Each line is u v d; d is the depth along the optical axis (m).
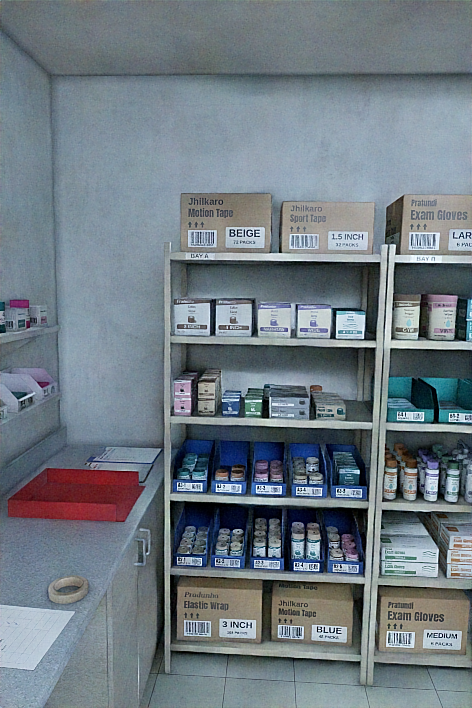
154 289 2.717
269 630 2.555
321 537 2.465
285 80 2.551
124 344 2.763
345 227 2.215
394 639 2.408
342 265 2.645
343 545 2.487
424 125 2.539
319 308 2.235
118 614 1.796
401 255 2.163
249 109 2.578
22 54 2.317
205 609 2.447
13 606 1.425
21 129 2.325
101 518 1.936
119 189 2.664
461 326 2.269
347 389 2.722
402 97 2.529
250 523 2.845
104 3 1.917
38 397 2.124
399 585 2.342
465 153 2.543
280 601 2.446
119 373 2.785
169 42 2.222
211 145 2.610
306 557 2.425
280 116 2.573
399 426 2.253
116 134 2.631
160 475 2.402
